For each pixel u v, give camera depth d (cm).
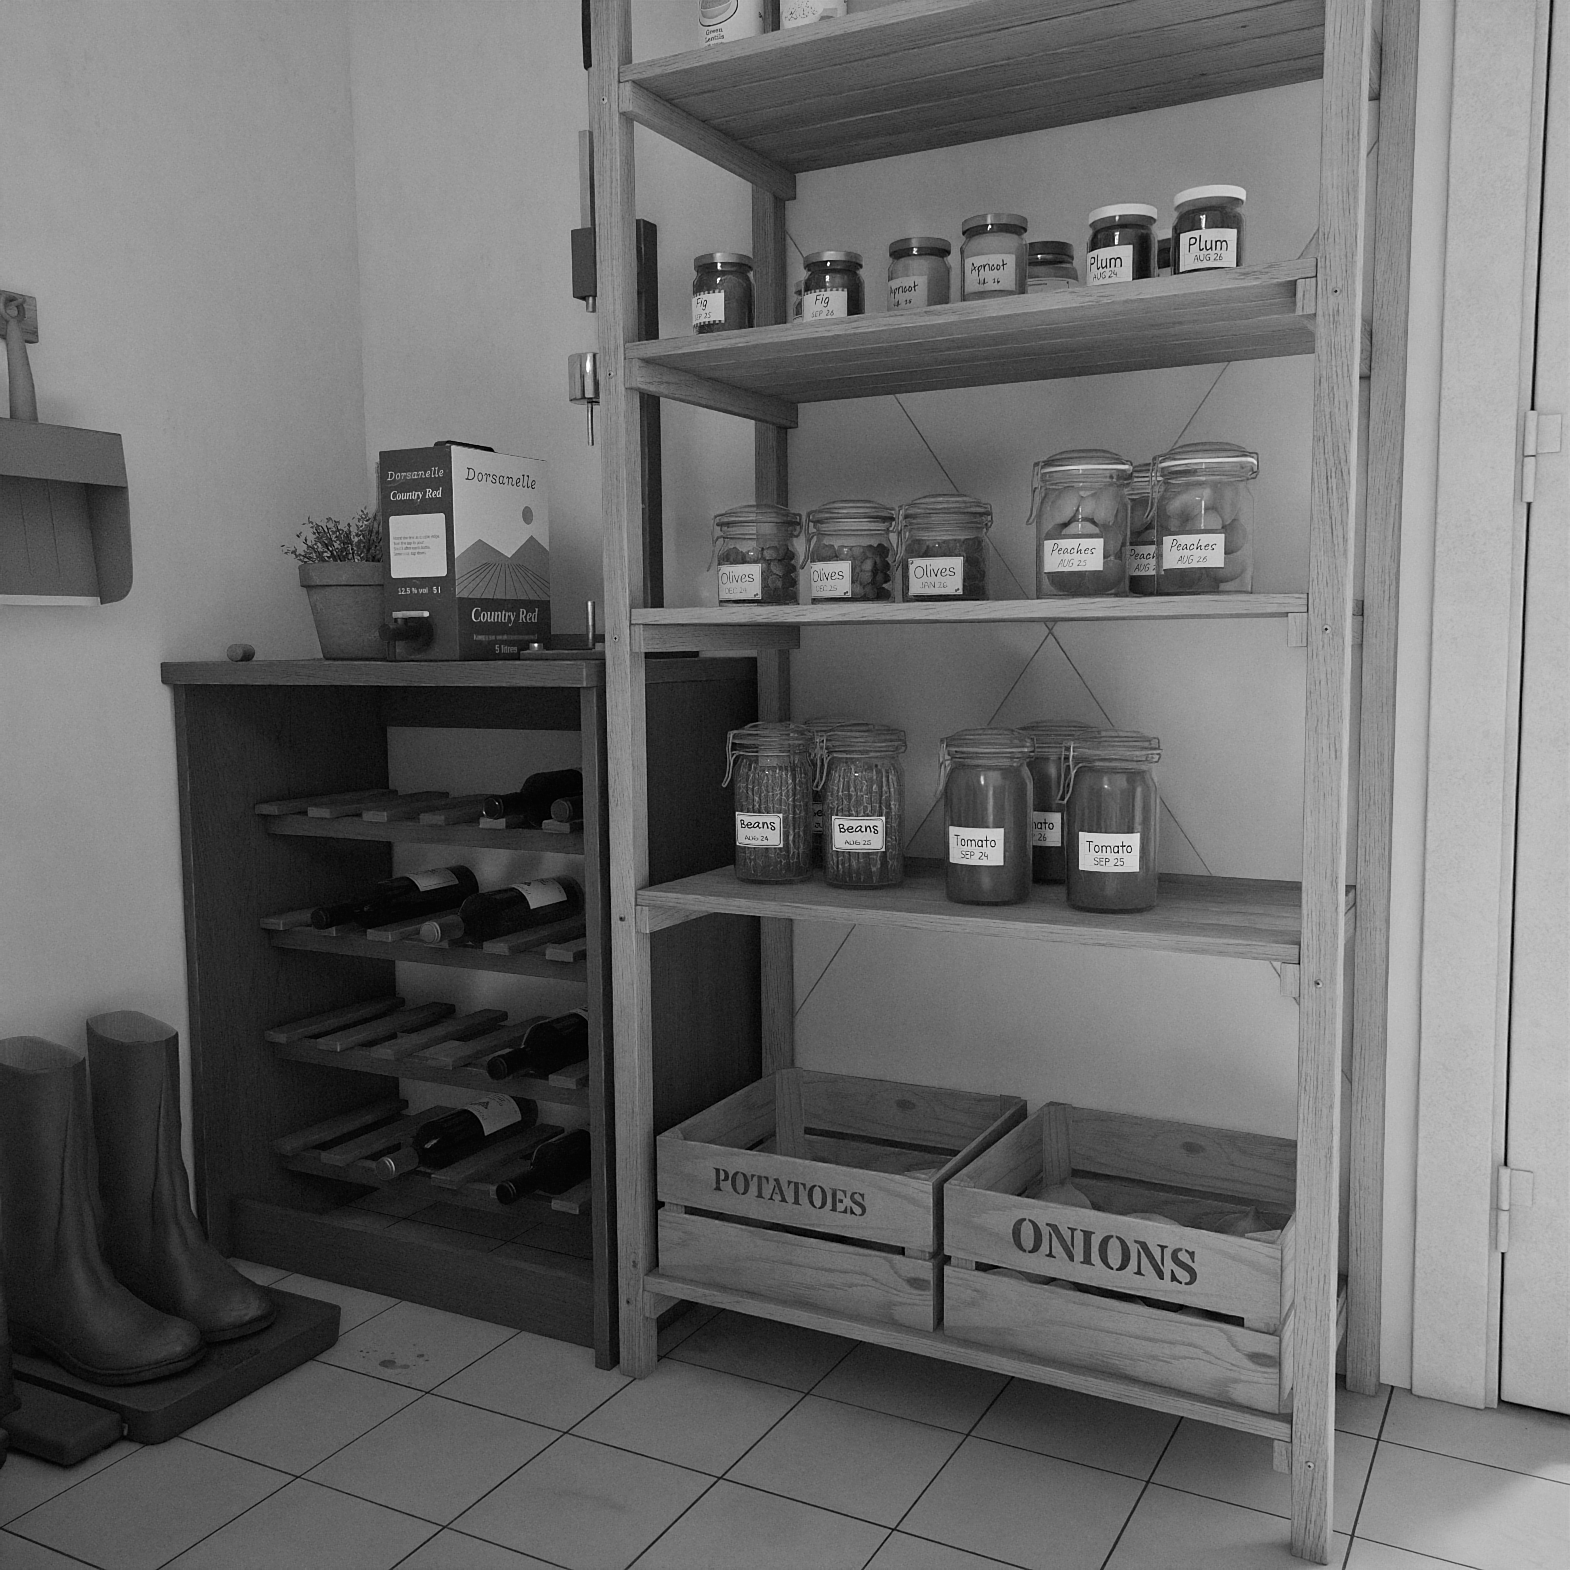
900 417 199.8
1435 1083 174.3
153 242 207.6
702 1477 162.3
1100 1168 189.9
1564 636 165.5
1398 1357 180.5
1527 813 168.7
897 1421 173.4
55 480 193.9
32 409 184.2
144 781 209.2
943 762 165.3
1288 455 177.3
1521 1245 173.0
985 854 163.4
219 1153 219.3
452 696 237.0
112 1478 164.1
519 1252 222.4
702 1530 152.8
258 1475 164.1
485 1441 170.2
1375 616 170.6
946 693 200.2
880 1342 167.7
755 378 185.5
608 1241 184.5
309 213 232.0
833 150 193.1
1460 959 171.8
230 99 218.3
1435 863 172.2
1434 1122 174.7
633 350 171.6
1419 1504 156.6
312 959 233.7
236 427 221.0
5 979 192.1
